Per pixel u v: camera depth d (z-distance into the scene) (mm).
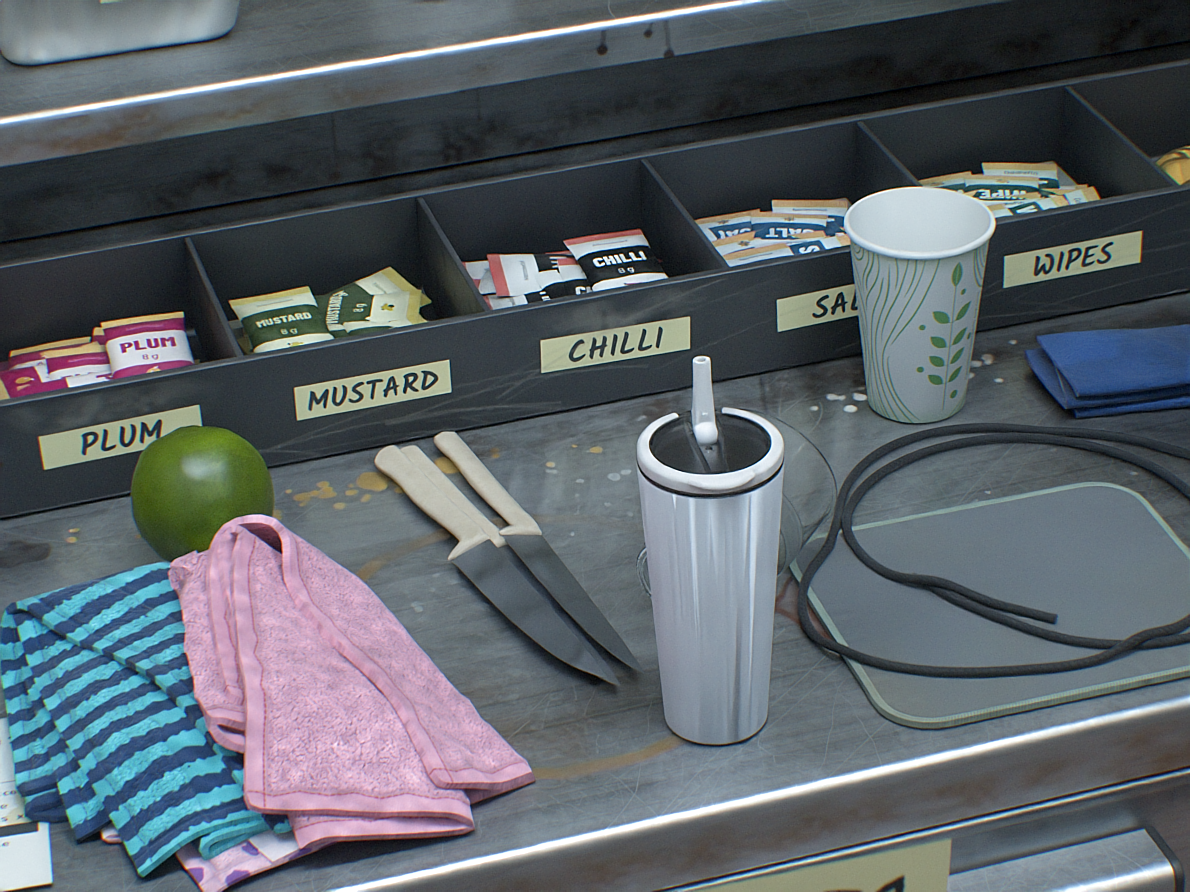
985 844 1437
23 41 1720
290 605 1434
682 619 1374
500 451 1647
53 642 1444
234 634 1404
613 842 1364
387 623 1453
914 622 1484
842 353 1713
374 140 1926
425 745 1366
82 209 1888
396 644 1437
